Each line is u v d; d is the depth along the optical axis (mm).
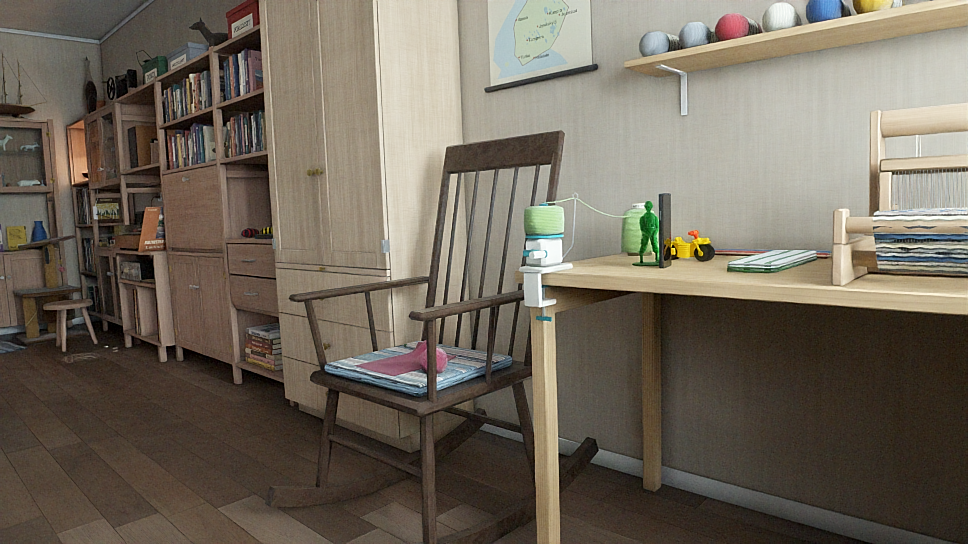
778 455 1658
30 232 5047
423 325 2050
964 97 1297
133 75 4355
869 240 1112
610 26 1880
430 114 2237
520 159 1866
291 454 2255
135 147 4158
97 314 5071
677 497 1814
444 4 2264
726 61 1597
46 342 4534
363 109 2131
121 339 4566
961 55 1292
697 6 1688
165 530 1713
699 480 1819
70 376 3492
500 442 2307
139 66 4711
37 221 4938
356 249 2241
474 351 1807
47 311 4634
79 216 5227
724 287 1081
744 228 1664
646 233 1418
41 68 5044
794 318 1596
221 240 3186
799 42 1412
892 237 933
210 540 1656
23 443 2420
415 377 1548
